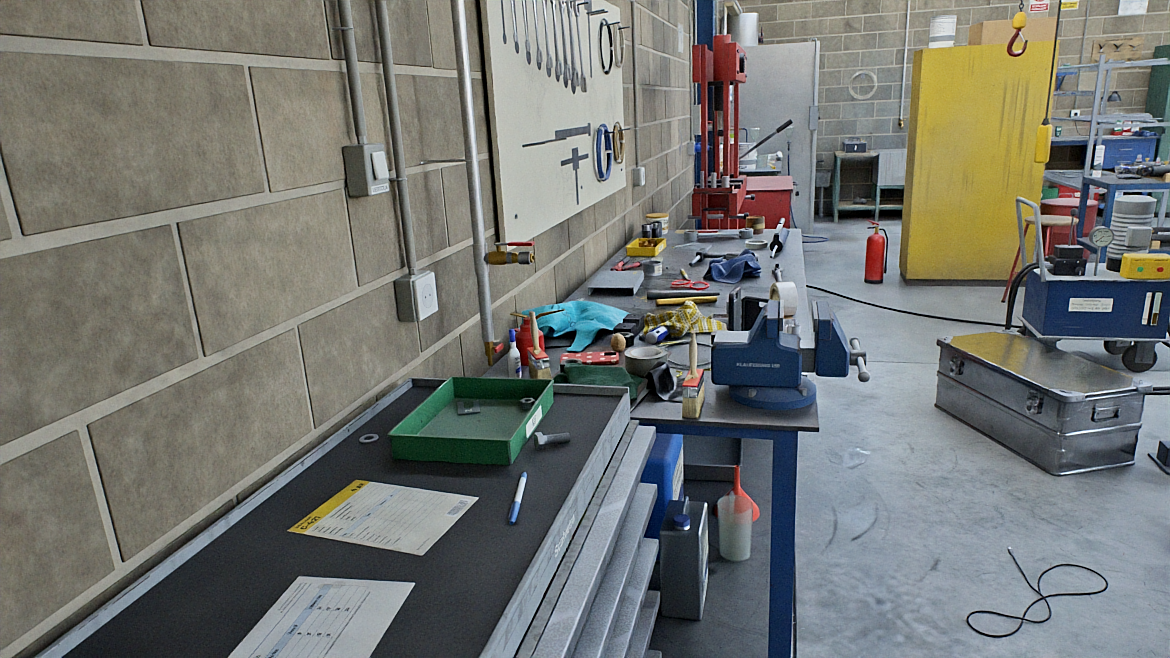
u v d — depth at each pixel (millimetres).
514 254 1635
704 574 2018
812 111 7963
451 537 972
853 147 8984
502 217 2018
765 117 8272
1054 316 4019
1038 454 3079
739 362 1607
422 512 1035
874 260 6111
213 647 790
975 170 5678
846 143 8994
